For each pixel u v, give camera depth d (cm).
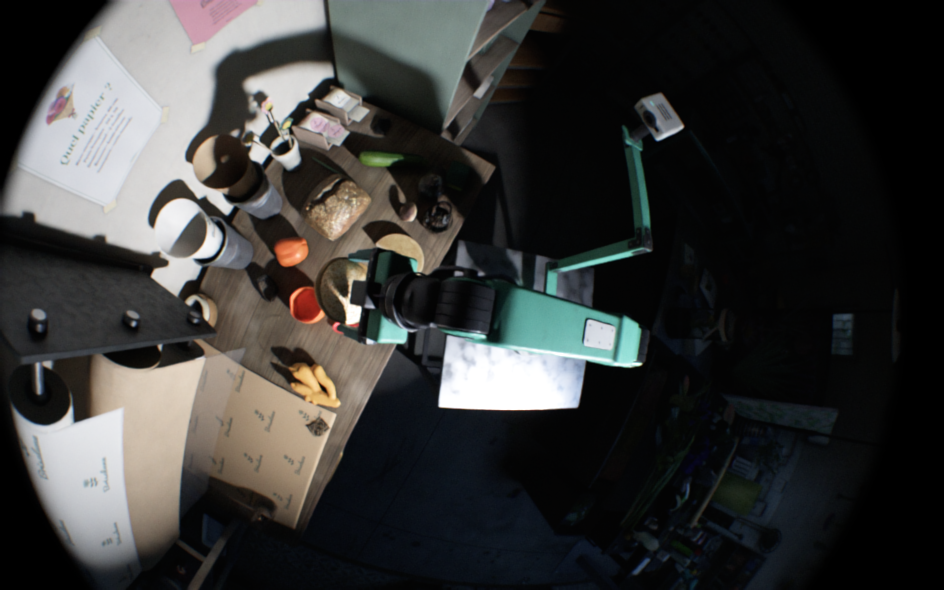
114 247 27.5
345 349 70.3
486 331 26.5
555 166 185.4
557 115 188.4
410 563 159.0
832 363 96.4
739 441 123.5
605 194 194.7
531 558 179.8
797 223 135.5
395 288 29.7
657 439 94.6
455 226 76.6
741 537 112.8
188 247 44.5
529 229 179.3
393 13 37.7
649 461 95.5
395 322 30.8
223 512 65.4
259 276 65.7
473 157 78.1
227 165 45.4
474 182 78.0
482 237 172.6
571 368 102.3
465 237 170.4
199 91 29.0
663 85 158.6
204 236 49.4
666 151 176.8
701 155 178.6
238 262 59.1
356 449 155.1
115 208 24.2
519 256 98.3
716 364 136.0
